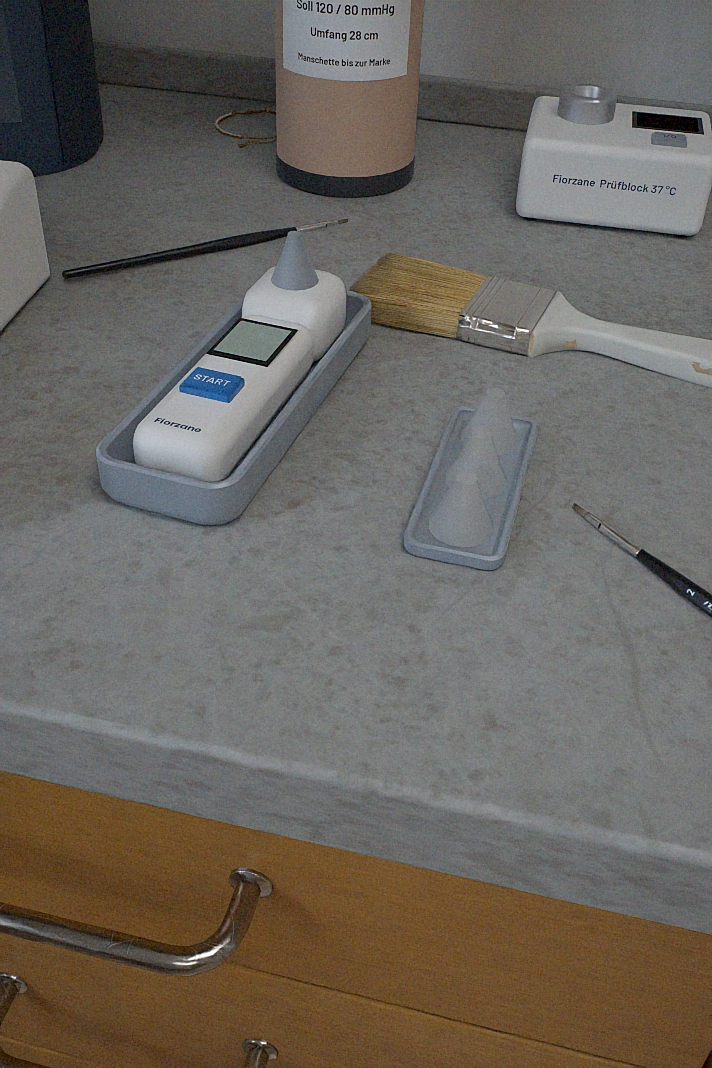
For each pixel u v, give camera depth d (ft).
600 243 2.015
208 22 2.597
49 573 1.236
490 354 1.671
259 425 1.396
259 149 2.343
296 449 1.449
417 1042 1.490
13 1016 1.773
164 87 2.631
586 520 1.349
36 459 1.410
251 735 1.059
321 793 1.040
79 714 1.073
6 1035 1.832
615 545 1.312
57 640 1.152
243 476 1.284
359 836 1.070
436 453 1.416
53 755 1.111
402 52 2.004
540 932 1.246
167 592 1.218
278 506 1.350
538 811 1.000
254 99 2.598
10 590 1.211
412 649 1.160
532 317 1.672
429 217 2.083
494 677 1.132
